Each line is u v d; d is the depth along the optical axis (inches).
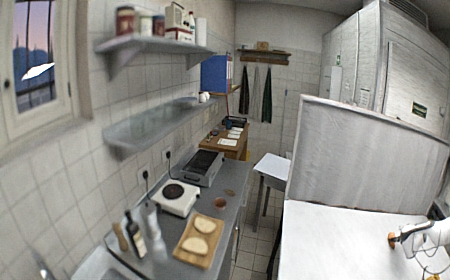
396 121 28.76
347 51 57.24
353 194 40.63
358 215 38.64
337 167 40.76
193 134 67.68
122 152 30.77
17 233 9.49
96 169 26.02
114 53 24.57
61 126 21.56
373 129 33.68
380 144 33.88
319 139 41.03
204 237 33.04
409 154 28.94
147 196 41.71
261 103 123.50
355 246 30.02
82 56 21.72
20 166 11.27
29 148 13.49
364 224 35.11
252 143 135.07
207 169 51.49
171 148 52.63
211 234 33.80
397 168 32.33
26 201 11.93
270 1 96.48
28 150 12.97
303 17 94.61
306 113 40.56
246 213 90.50
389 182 34.74
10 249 7.59
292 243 34.82
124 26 21.44
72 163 20.74
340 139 38.81
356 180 39.39
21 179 11.35
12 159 10.34
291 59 106.82
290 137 123.42
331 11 84.32
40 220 14.05
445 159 19.75
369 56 39.21
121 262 27.64
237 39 114.88
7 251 6.95
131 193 36.17
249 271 60.66
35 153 13.89
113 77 26.13
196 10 55.50
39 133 17.12
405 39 26.46
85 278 20.44
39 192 14.38
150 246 30.56
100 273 22.55
